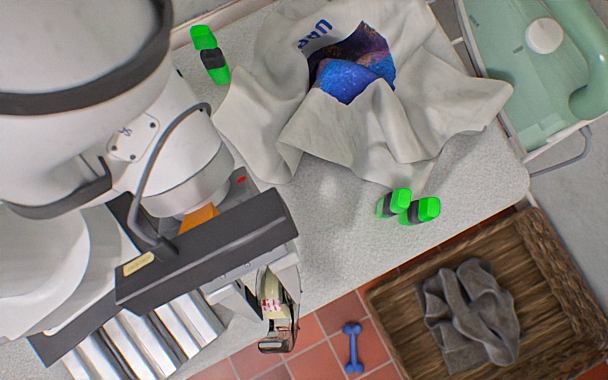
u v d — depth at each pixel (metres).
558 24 0.489
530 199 1.301
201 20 0.710
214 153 0.304
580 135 0.994
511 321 1.227
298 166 0.531
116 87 0.177
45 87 0.157
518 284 1.359
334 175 0.530
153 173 0.284
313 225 0.521
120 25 0.164
